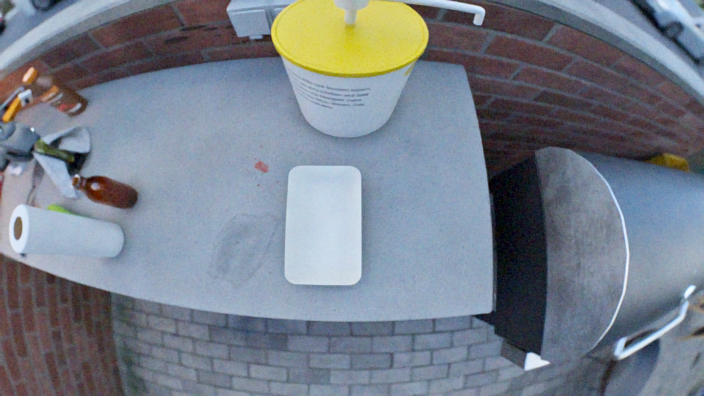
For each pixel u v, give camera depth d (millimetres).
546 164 445
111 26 349
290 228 402
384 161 480
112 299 1155
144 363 1070
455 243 447
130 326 1124
